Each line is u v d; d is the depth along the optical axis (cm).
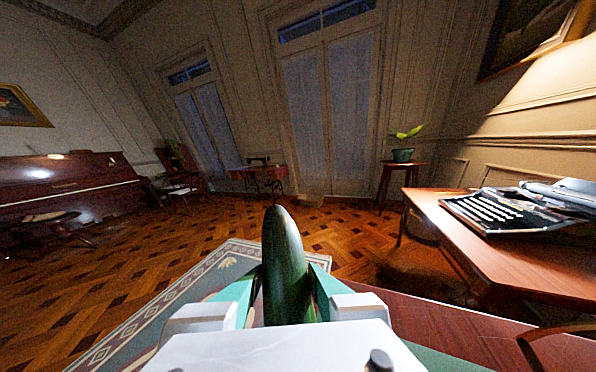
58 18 192.0
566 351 18.4
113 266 120.9
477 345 19.5
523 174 74.3
